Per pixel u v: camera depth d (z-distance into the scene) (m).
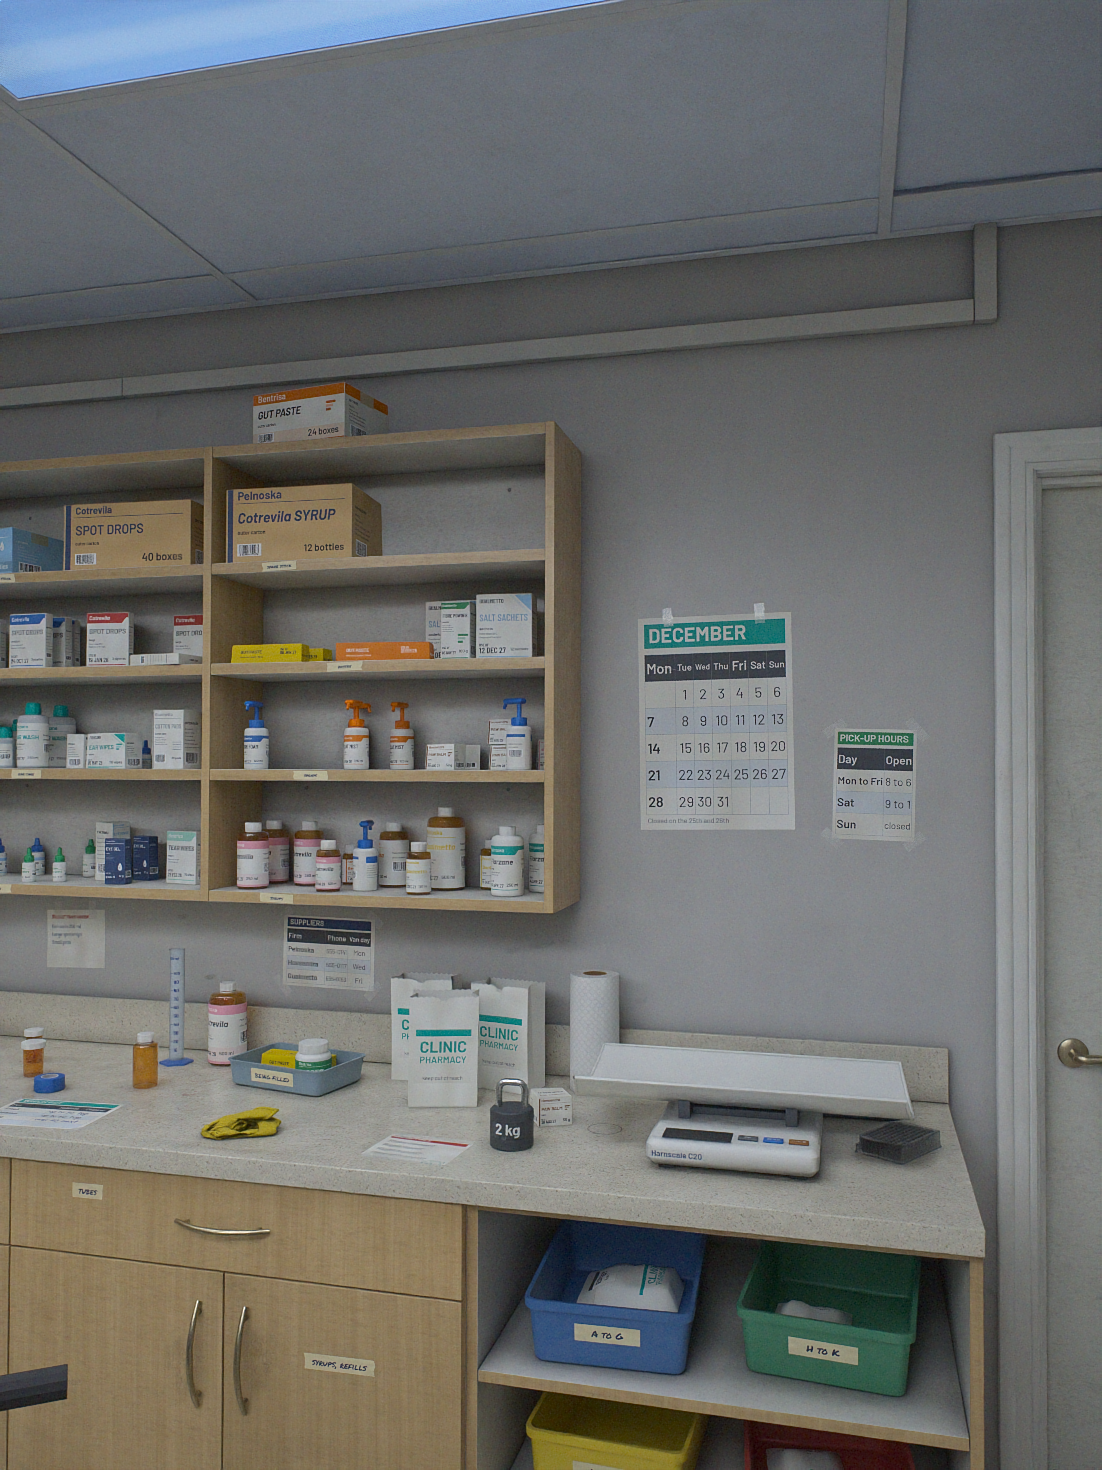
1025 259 2.137
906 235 2.185
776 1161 1.718
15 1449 1.923
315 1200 1.797
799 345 2.237
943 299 2.172
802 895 2.214
